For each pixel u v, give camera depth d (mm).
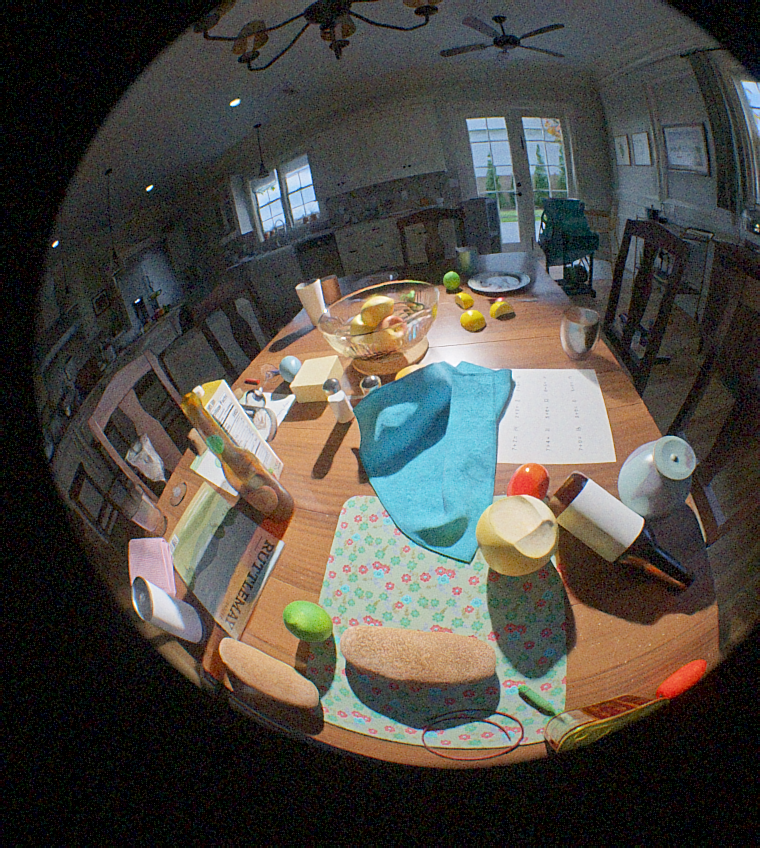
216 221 3061
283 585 216
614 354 972
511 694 92
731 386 1102
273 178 3077
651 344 751
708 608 77
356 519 312
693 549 164
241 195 3065
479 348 616
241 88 1131
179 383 1162
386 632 158
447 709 82
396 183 3208
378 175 2880
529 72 2089
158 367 567
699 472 445
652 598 141
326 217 3412
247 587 195
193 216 3218
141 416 454
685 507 219
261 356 764
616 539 190
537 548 198
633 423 366
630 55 979
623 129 2076
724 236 1209
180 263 3361
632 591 162
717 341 425
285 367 577
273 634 145
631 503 223
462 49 1324
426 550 269
